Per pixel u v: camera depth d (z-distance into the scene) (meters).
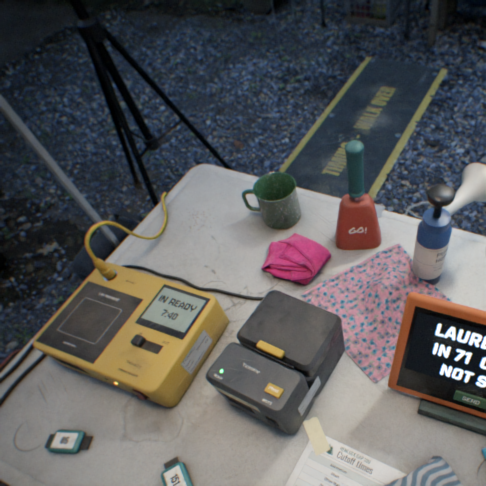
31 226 1.966
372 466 0.576
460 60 2.515
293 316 0.592
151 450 0.606
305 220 0.835
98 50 1.344
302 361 0.553
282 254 0.754
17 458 0.610
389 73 2.469
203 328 0.639
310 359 0.554
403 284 0.730
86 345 0.617
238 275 0.770
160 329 0.625
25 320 1.673
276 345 0.568
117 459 0.602
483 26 2.718
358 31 2.784
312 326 0.581
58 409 0.648
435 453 0.582
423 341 0.547
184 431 0.618
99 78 1.494
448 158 2.051
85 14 1.284
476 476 0.563
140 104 2.458
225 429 0.616
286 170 2.052
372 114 2.260
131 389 0.612
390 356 0.663
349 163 0.637
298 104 2.366
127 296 0.661
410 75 2.445
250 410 0.582
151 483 0.581
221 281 0.764
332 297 0.729
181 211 0.869
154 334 0.622
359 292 0.727
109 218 1.948
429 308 0.515
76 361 0.605
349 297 0.727
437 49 2.614
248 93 2.455
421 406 0.596
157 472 0.589
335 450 0.590
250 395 0.530
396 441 0.593
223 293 0.746
